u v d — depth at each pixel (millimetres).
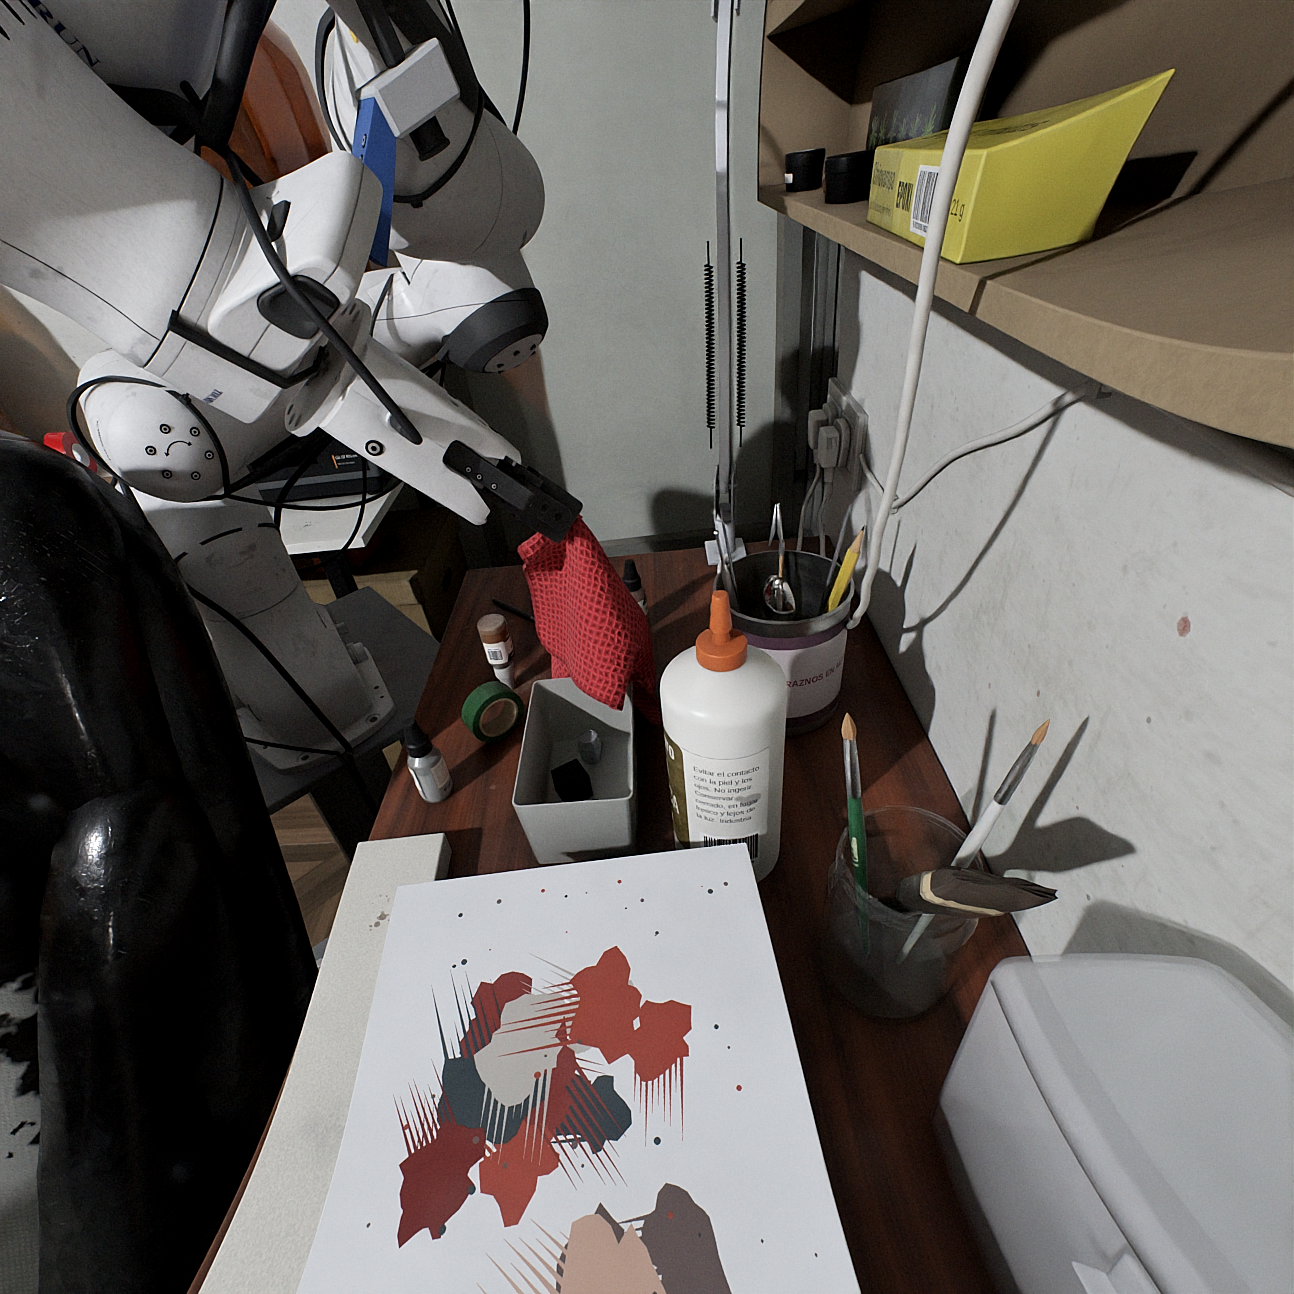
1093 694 308
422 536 1515
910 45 459
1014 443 359
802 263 1381
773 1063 276
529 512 426
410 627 921
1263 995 249
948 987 373
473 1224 246
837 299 1385
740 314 656
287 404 325
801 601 564
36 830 426
